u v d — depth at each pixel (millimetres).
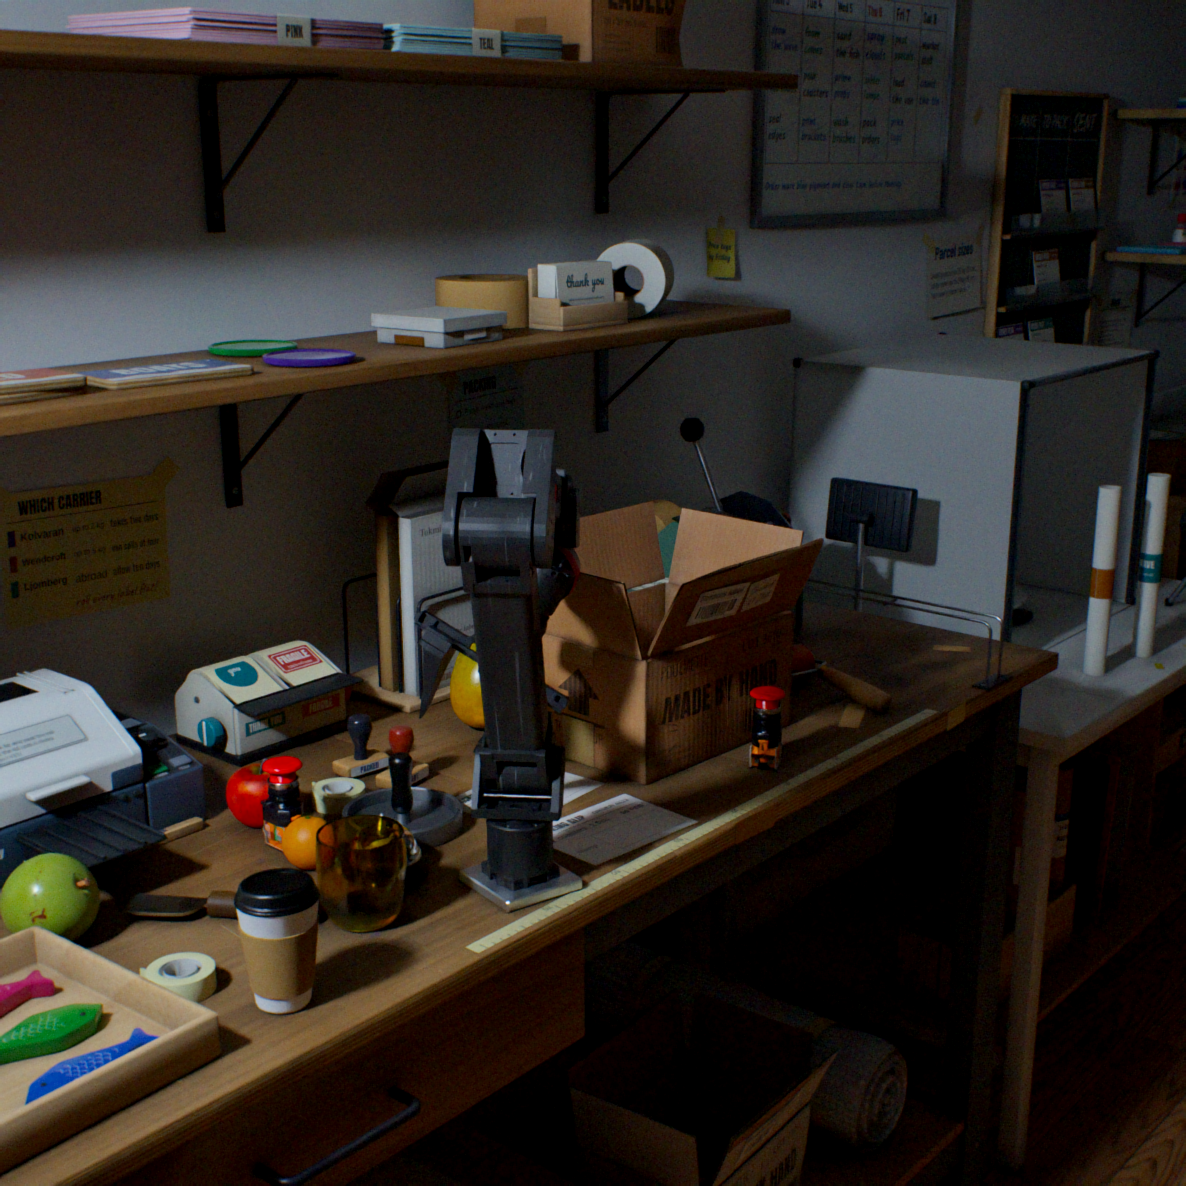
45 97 1656
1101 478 2925
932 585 2627
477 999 1418
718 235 2566
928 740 2050
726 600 1745
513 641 1372
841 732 1905
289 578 2022
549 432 1338
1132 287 3849
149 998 1261
